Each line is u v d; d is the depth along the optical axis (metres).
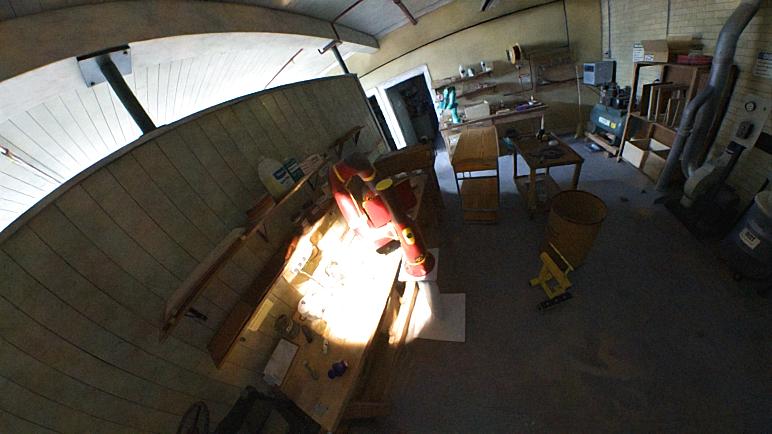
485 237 2.040
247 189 1.084
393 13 2.176
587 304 0.974
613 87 1.390
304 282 1.416
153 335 0.539
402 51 3.018
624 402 0.431
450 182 3.282
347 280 1.270
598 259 1.129
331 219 1.757
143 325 0.513
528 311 1.228
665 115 0.743
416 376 1.274
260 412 0.706
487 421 0.810
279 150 1.306
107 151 1.036
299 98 1.477
